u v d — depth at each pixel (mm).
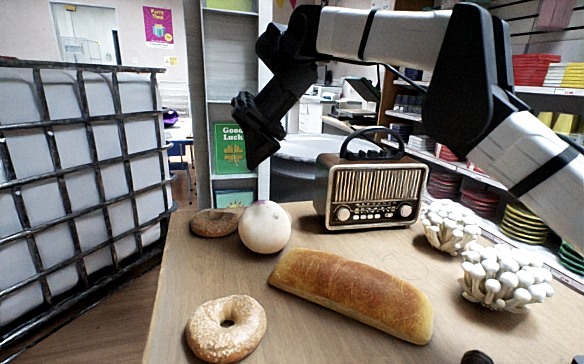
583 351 341
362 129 544
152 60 4923
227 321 355
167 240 517
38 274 1266
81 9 7120
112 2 4509
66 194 1314
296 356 316
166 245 502
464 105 273
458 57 269
